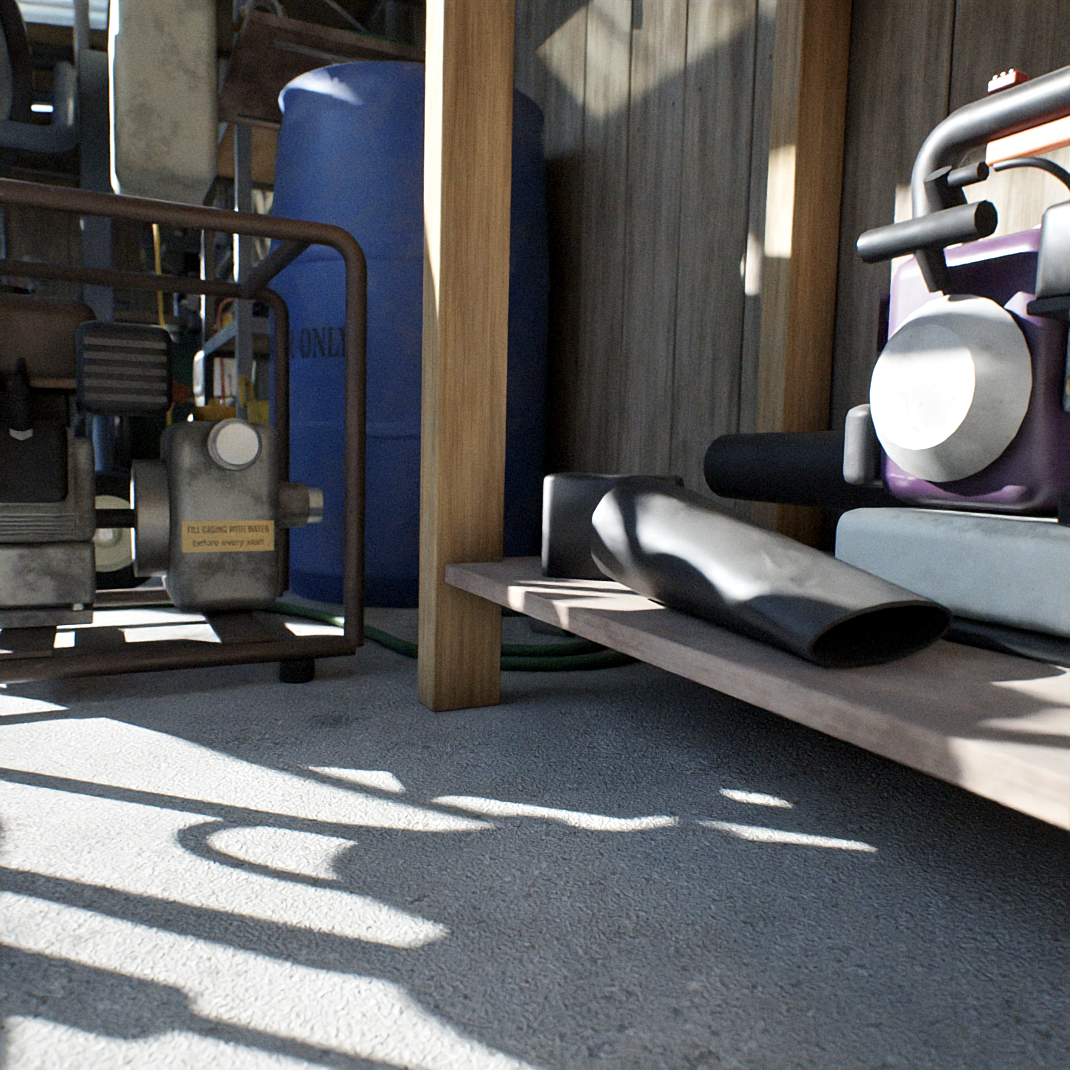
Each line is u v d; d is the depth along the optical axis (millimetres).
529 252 1401
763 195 1113
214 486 1002
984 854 558
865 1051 369
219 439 934
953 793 660
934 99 888
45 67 6100
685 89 1257
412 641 1135
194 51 1564
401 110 1283
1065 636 469
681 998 402
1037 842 578
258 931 448
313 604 1384
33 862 516
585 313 1514
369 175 1287
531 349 1425
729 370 1178
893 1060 364
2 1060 351
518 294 1384
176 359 4628
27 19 5446
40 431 859
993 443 520
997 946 452
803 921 471
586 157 1502
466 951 435
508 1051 363
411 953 432
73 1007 384
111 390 852
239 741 735
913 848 564
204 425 998
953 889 511
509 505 1411
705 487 1228
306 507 1111
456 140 786
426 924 459
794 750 748
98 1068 347
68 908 466
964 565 514
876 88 952
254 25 1562
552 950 438
